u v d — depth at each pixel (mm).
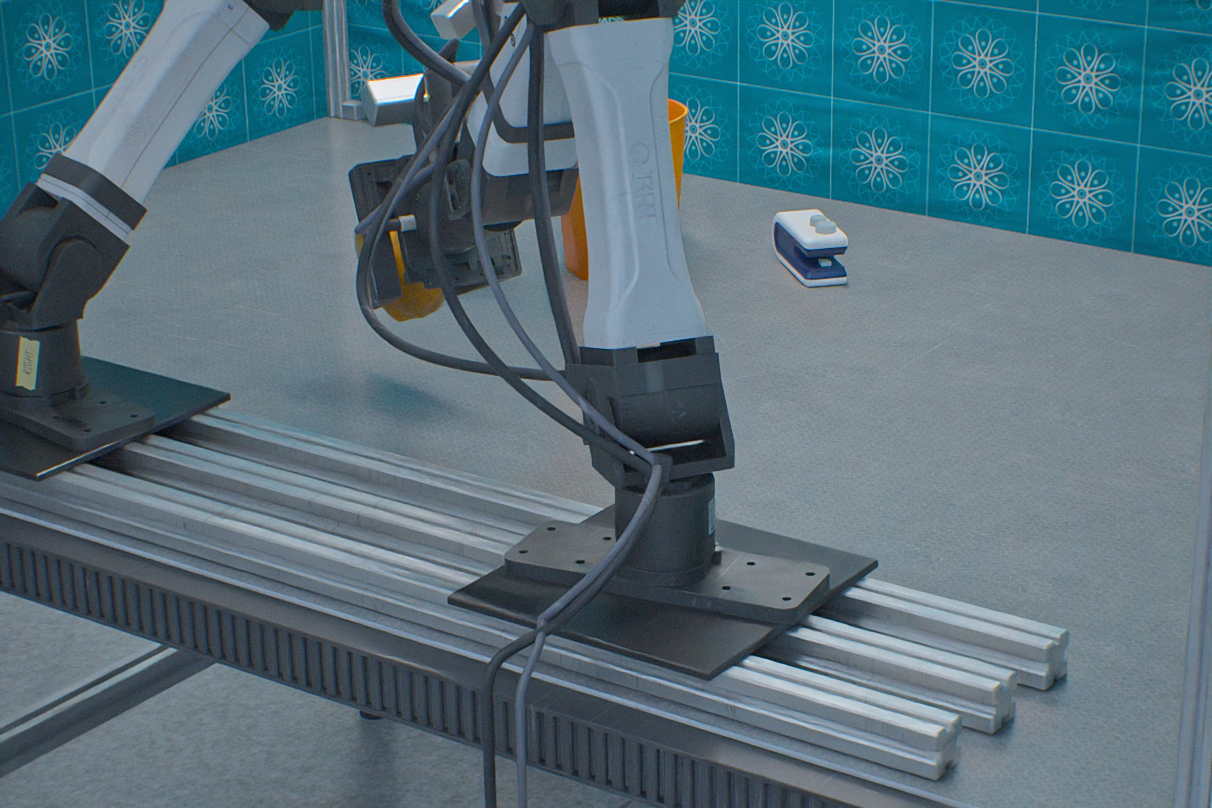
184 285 2351
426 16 2793
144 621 1788
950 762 1512
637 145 1598
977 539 1816
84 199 1904
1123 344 2182
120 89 1936
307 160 2730
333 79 2877
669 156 1609
